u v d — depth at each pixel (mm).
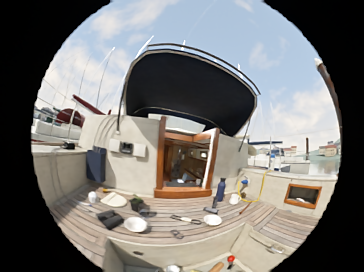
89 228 140
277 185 619
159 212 577
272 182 694
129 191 787
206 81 893
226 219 524
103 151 734
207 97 1191
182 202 803
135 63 579
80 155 503
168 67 729
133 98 1043
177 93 1180
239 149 1267
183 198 897
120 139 817
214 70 724
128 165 821
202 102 1346
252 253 198
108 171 736
